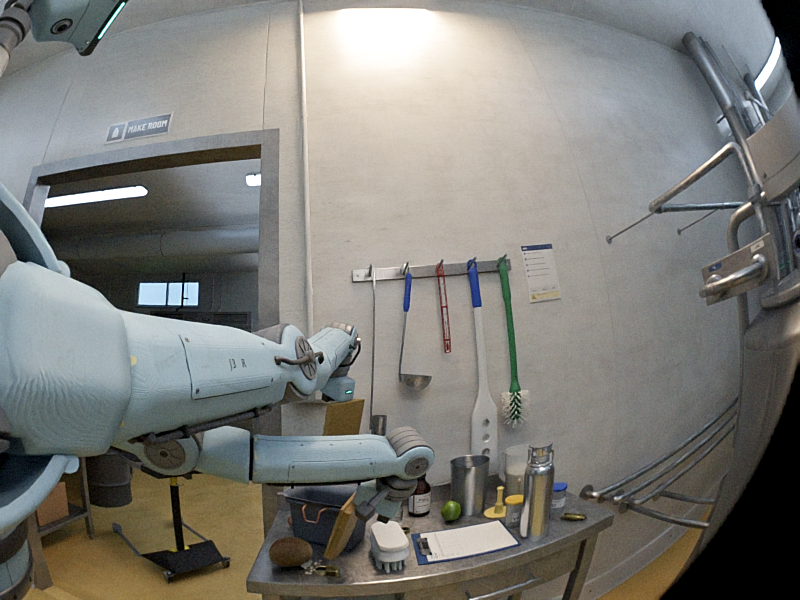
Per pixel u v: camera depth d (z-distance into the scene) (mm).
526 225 1186
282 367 374
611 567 593
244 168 3533
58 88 1711
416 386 966
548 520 483
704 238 1040
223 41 1647
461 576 445
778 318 186
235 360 295
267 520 925
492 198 1235
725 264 427
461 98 1400
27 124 1647
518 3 1608
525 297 1100
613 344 986
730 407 643
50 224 4707
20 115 1691
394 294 1156
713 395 764
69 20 411
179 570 1278
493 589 433
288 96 1471
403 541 534
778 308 201
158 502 2388
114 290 7597
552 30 1541
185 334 255
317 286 1189
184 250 4592
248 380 301
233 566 1510
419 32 1560
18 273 137
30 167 1522
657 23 1351
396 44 1537
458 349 1071
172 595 1100
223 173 3608
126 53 1721
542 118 1338
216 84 1540
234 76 1546
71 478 2459
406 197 1267
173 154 1426
